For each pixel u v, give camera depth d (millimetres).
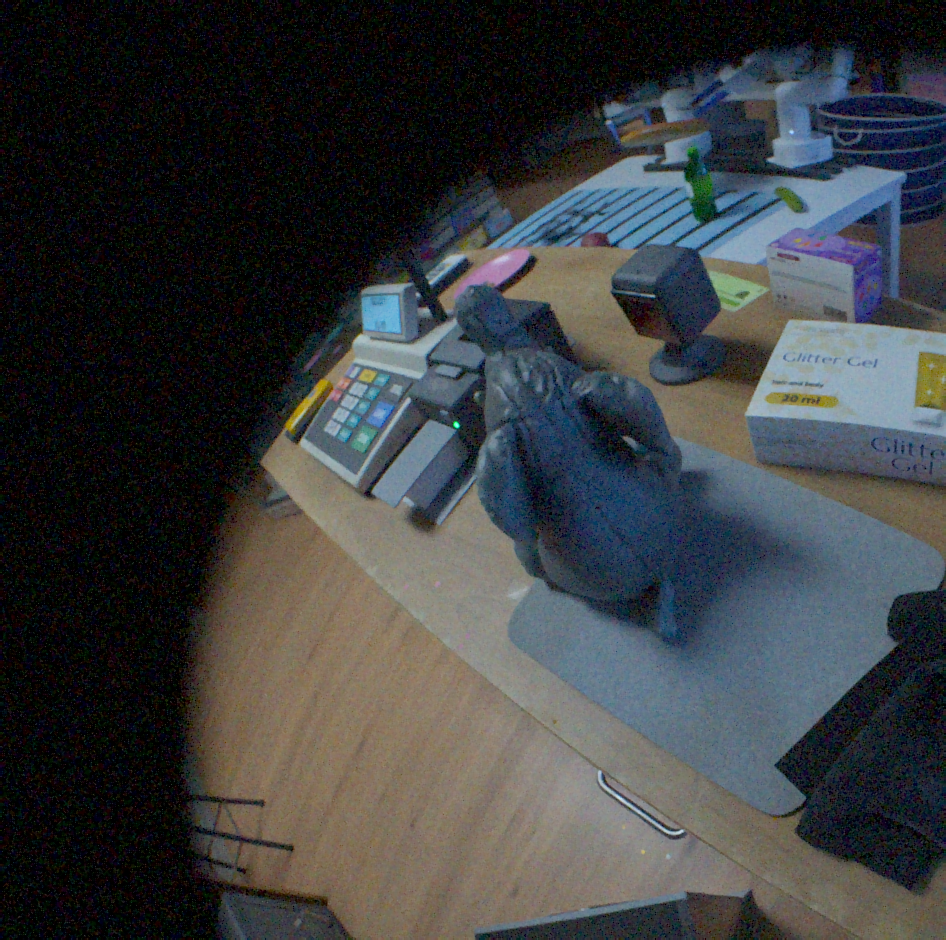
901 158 1683
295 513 1759
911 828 453
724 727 485
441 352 499
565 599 521
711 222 1048
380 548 559
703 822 470
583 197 1166
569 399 353
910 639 483
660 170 1189
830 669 497
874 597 514
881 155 1665
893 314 628
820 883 457
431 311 521
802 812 471
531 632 513
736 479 551
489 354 352
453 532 557
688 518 540
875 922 448
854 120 1492
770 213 1049
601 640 508
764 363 604
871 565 522
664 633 492
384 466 584
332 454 569
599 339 636
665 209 1092
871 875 458
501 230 2312
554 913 895
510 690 503
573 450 376
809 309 616
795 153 1050
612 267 696
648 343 626
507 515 349
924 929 446
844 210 1061
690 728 485
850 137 1590
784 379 506
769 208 1058
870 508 544
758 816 471
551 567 458
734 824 469
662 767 482
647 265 451
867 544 528
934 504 545
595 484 403
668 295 468
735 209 1065
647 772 481
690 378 593
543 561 464
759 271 665
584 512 408
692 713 489
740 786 473
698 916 931
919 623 476
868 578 519
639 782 479
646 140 839
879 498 547
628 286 460
